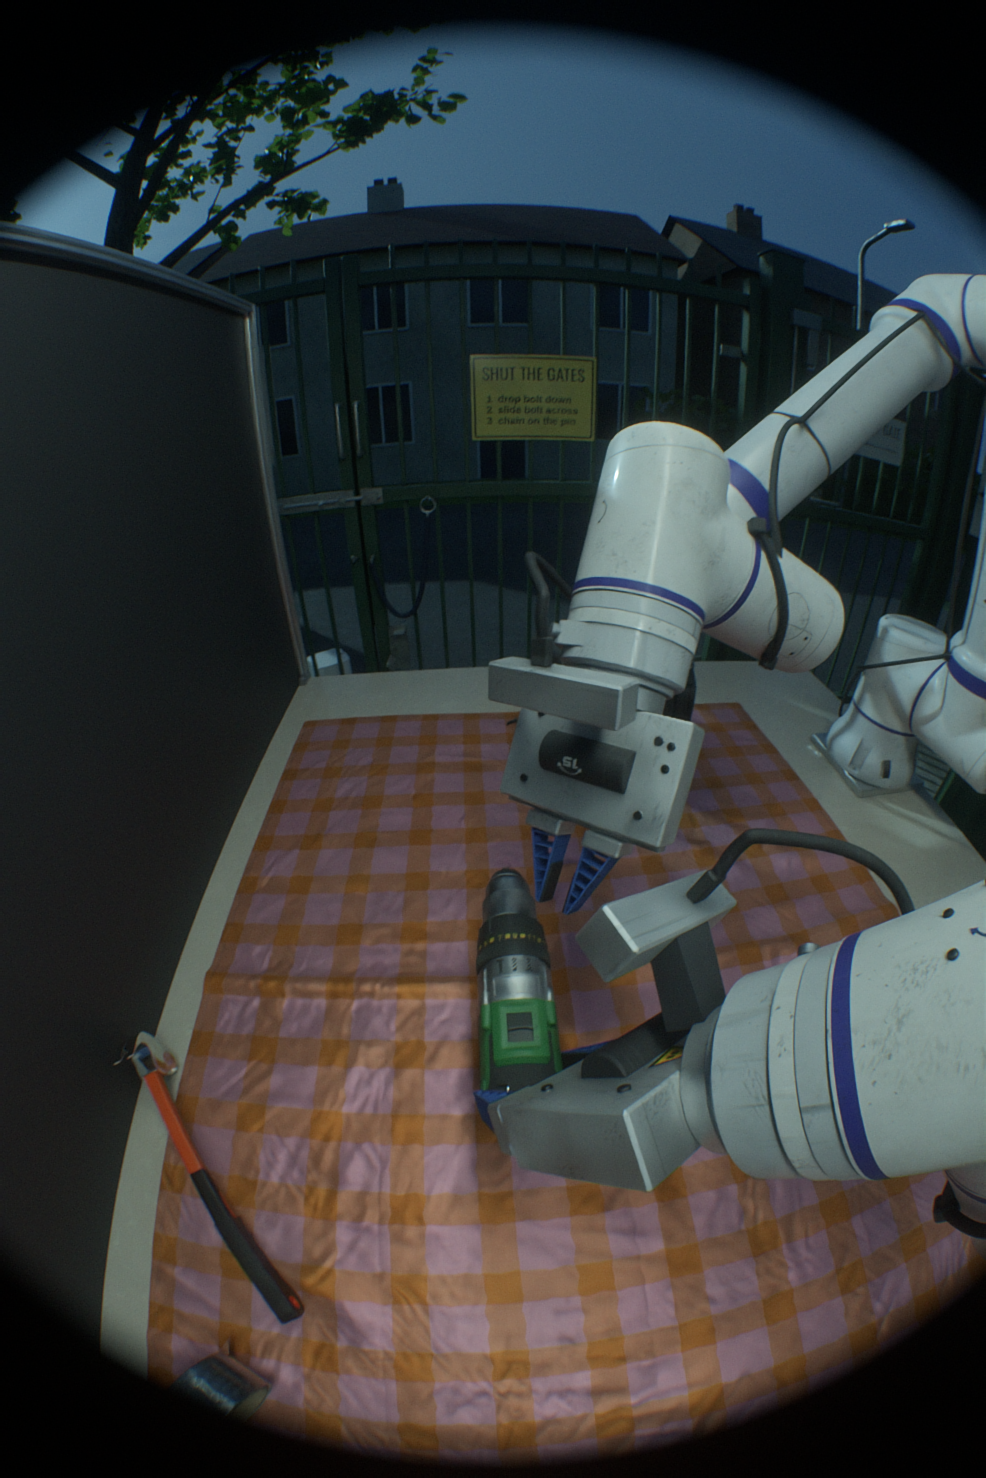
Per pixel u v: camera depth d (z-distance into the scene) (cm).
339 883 67.7
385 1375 19.9
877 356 36.2
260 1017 50.6
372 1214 33.7
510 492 164.2
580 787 35.0
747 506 44.4
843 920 57.7
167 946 53.7
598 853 34.6
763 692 109.0
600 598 32.3
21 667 33.1
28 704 34.2
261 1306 24.1
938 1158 7.9
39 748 35.6
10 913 29.5
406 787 84.4
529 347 135.4
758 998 16.0
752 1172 13.2
